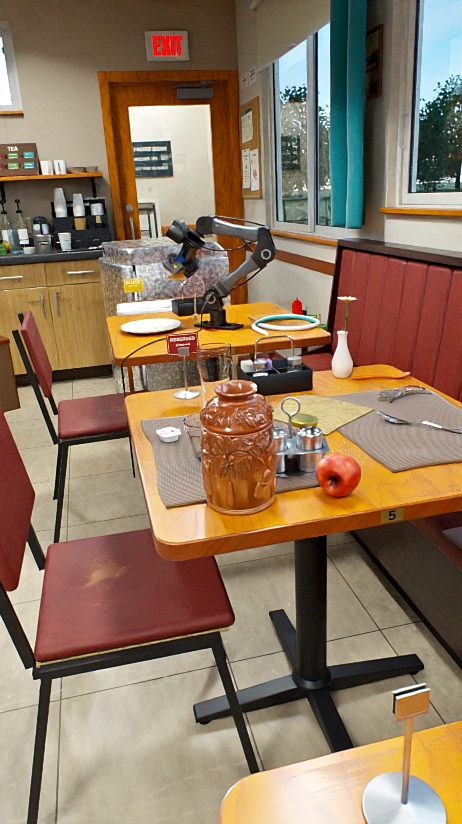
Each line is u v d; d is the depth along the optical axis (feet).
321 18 9.739
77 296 13.715
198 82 14.969
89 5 13.799
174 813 4.204
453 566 4.900
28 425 11.687
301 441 3.532
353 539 7.342
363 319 8.837
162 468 3.738
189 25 14.396
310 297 11.995
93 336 14.079
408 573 5.700
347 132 8.249
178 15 14.277
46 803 4.323
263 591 6.480
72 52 14.008
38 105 14.181
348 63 7.968
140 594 4.135
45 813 4.252
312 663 4.878
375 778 1.714
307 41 10.974
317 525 3.103
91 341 14.105
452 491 3.299
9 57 13.980
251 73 13.896
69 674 3.667
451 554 4.658
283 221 13.611
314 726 4.823
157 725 4.910
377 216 8.858
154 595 4.117
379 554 6.295
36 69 13.946
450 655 5.451
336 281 9.700
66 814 4.237
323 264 11.088
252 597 6.394
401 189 8.417
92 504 8.526
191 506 3.290
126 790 4.386
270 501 3.233
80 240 14.395
